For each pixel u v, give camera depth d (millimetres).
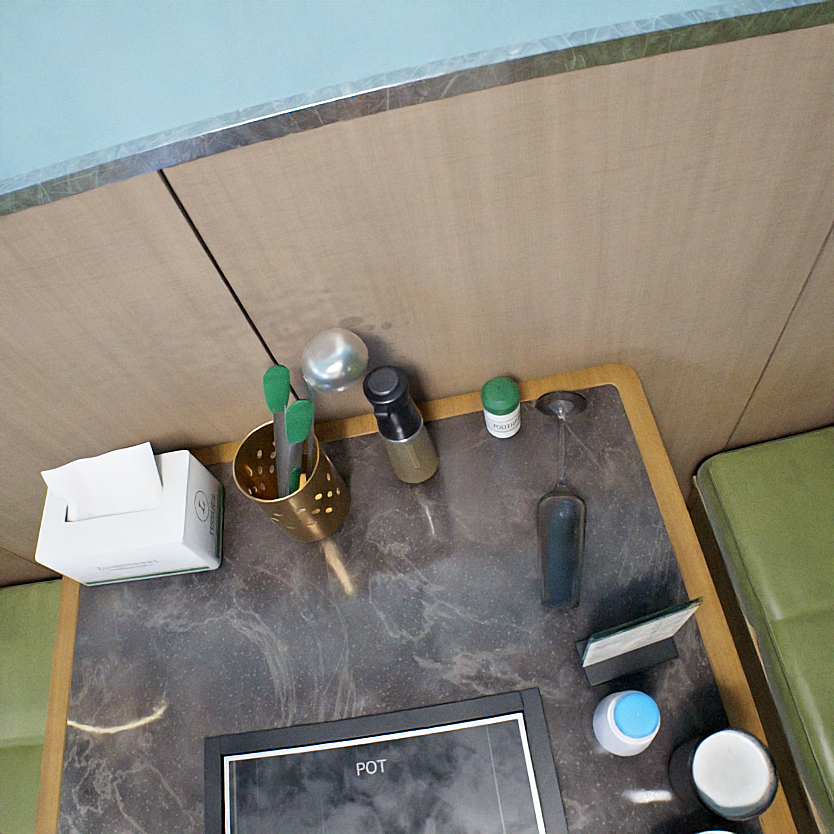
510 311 752
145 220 570
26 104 479
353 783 639
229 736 680
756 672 1106
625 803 587
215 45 467
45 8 422
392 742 655
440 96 507
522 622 697
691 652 649
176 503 730
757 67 517
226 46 469
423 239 640
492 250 665
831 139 591
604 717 574
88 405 791
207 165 532
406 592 737
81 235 572
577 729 630
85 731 708
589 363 867
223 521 825
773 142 587
